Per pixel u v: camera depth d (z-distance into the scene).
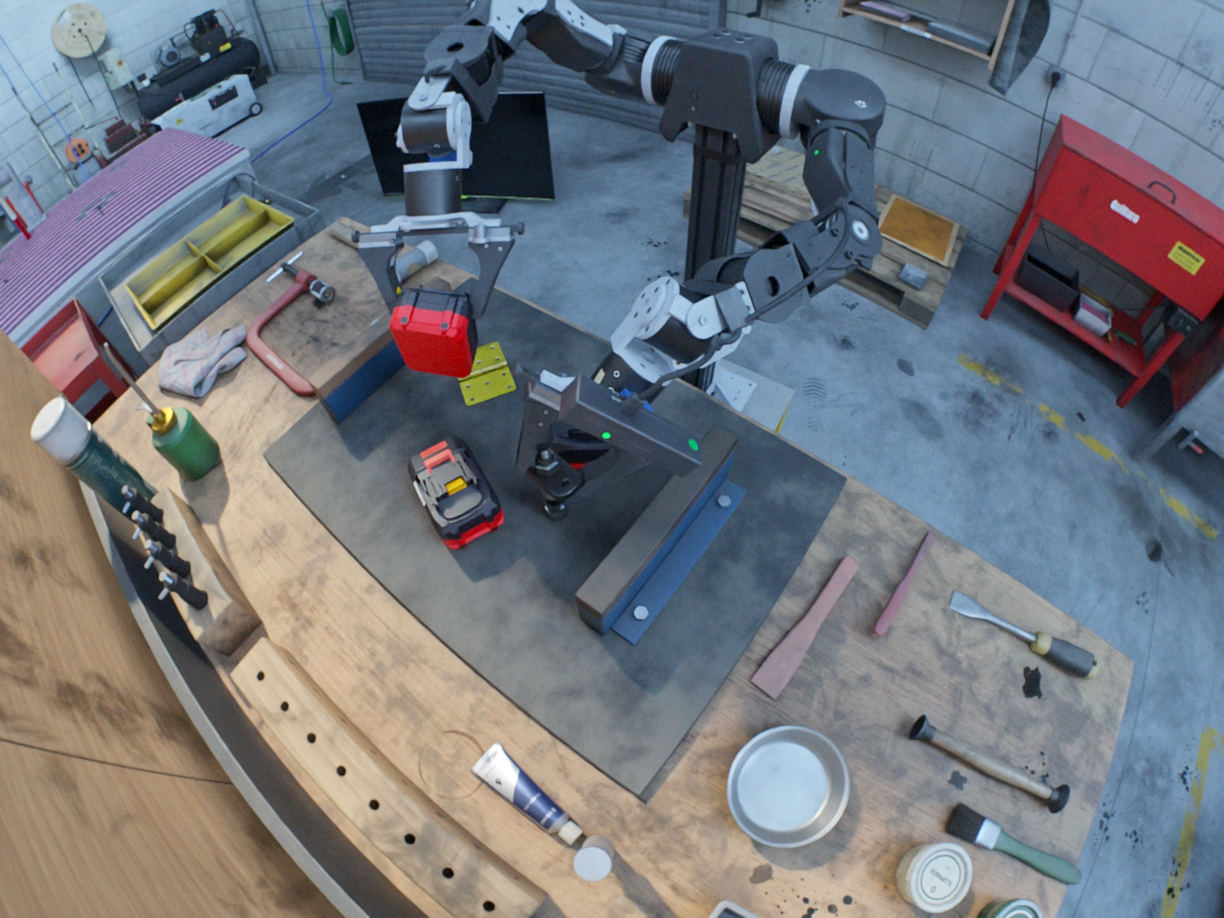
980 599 0.557
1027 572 1.420
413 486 0.651
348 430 0.701
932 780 0.452
